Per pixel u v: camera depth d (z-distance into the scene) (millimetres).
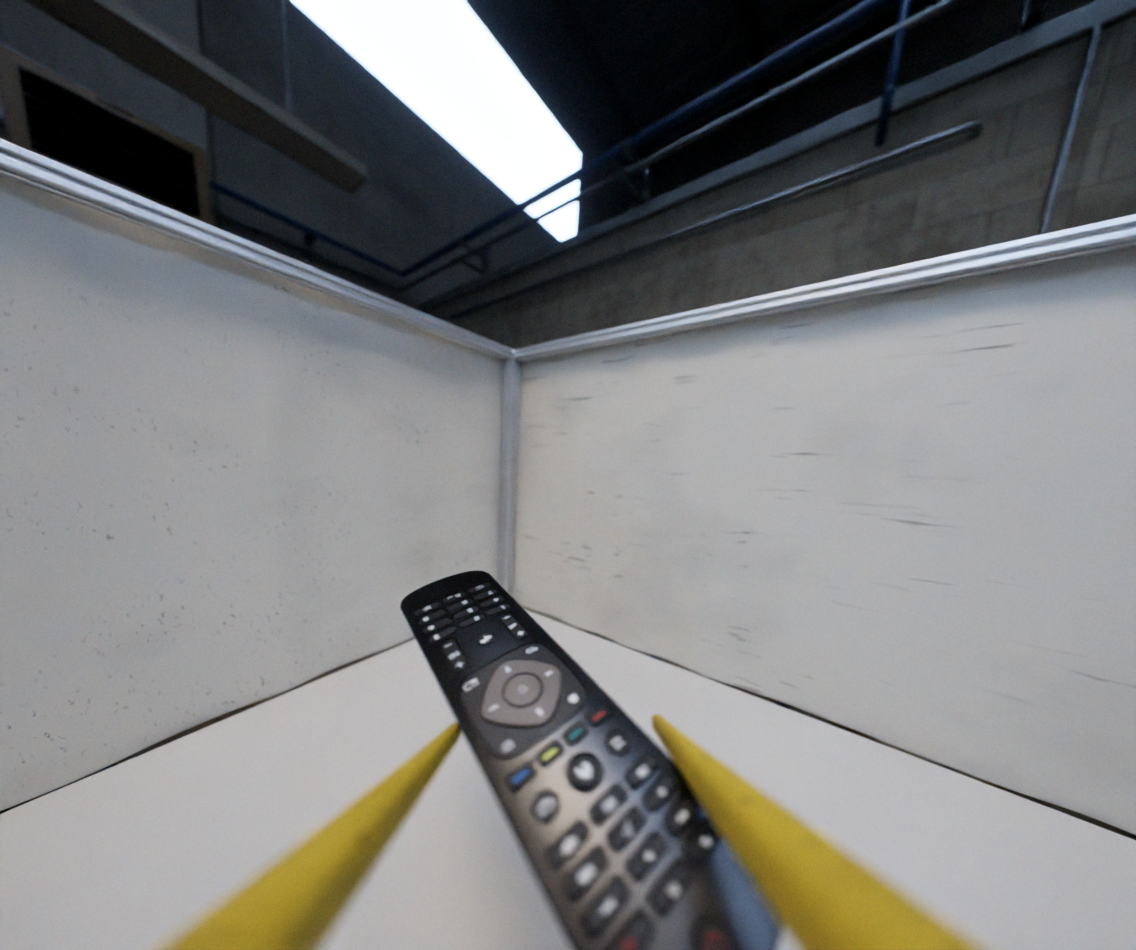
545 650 147
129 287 270
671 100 4193
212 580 334
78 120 1393
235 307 317
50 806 260
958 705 321
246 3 1994
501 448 608
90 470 267
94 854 230
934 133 1154
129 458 282
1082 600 275
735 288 1547
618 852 88
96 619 279
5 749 253
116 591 286
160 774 288
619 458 504
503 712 120
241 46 2003
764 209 1456
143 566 297
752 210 1450
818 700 387
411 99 2705
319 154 1374
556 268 2119
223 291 310
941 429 310
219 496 328
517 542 640
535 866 85
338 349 390
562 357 542
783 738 354
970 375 296
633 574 501
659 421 460
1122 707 269
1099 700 275
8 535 241
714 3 3329
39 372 242
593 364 512
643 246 1725
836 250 1330
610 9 3367
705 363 422
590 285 1988
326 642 427
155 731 317
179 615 320
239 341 322
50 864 224
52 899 207
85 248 251
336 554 421
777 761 326
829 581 370
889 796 295
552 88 3892
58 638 264
